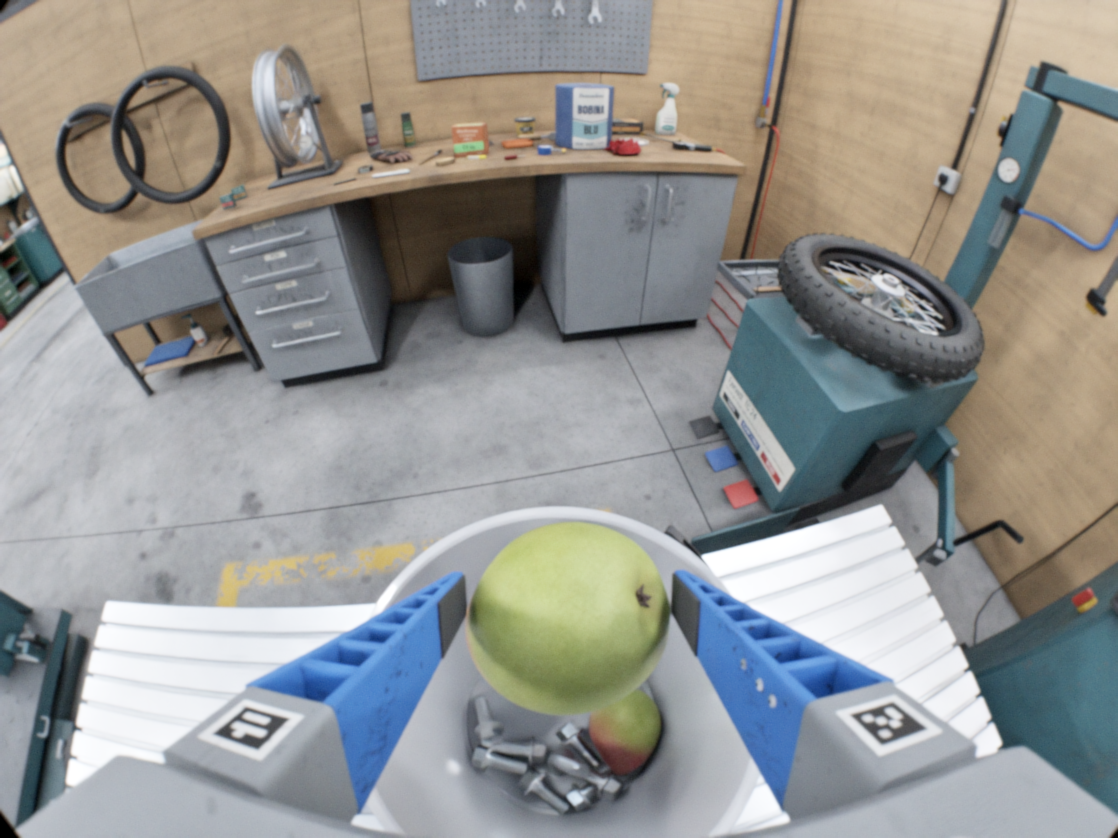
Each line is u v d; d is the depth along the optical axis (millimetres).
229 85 1298
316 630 465
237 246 1301
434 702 341
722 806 189
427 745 294
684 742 309
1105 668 340
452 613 130
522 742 375
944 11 851
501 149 1574
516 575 136
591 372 1966
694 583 133
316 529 1377
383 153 1553
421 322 2248
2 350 2378
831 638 461
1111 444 716
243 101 1375
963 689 377
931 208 1236
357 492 1496
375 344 1813
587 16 1495
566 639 121
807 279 972
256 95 1060
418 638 100
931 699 379
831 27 1388
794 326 1157
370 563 1303
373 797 182
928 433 1212
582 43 1587
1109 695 318
